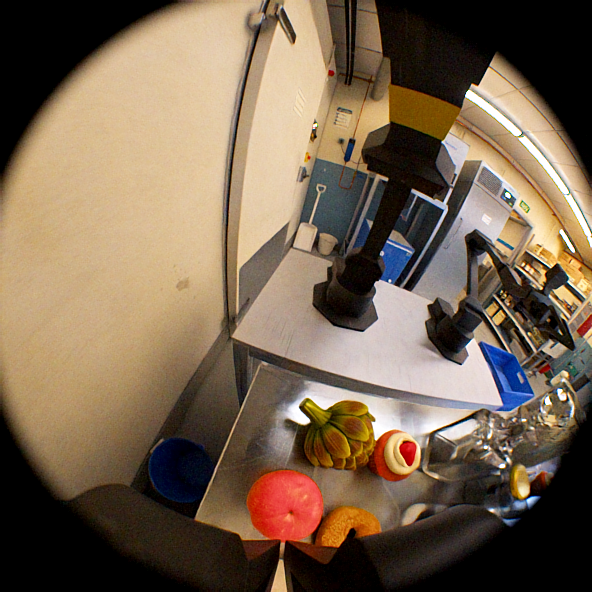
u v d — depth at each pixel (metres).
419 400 0.358
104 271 0.273
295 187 1.382
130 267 0.347
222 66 0.261
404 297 0.651
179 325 0.641
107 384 0.313
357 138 1.807
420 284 2.037
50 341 0.157
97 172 0.176
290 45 0.319
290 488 0.117
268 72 0.349
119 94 0.119
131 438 0.397
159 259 0.443
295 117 0.741
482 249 0.464
